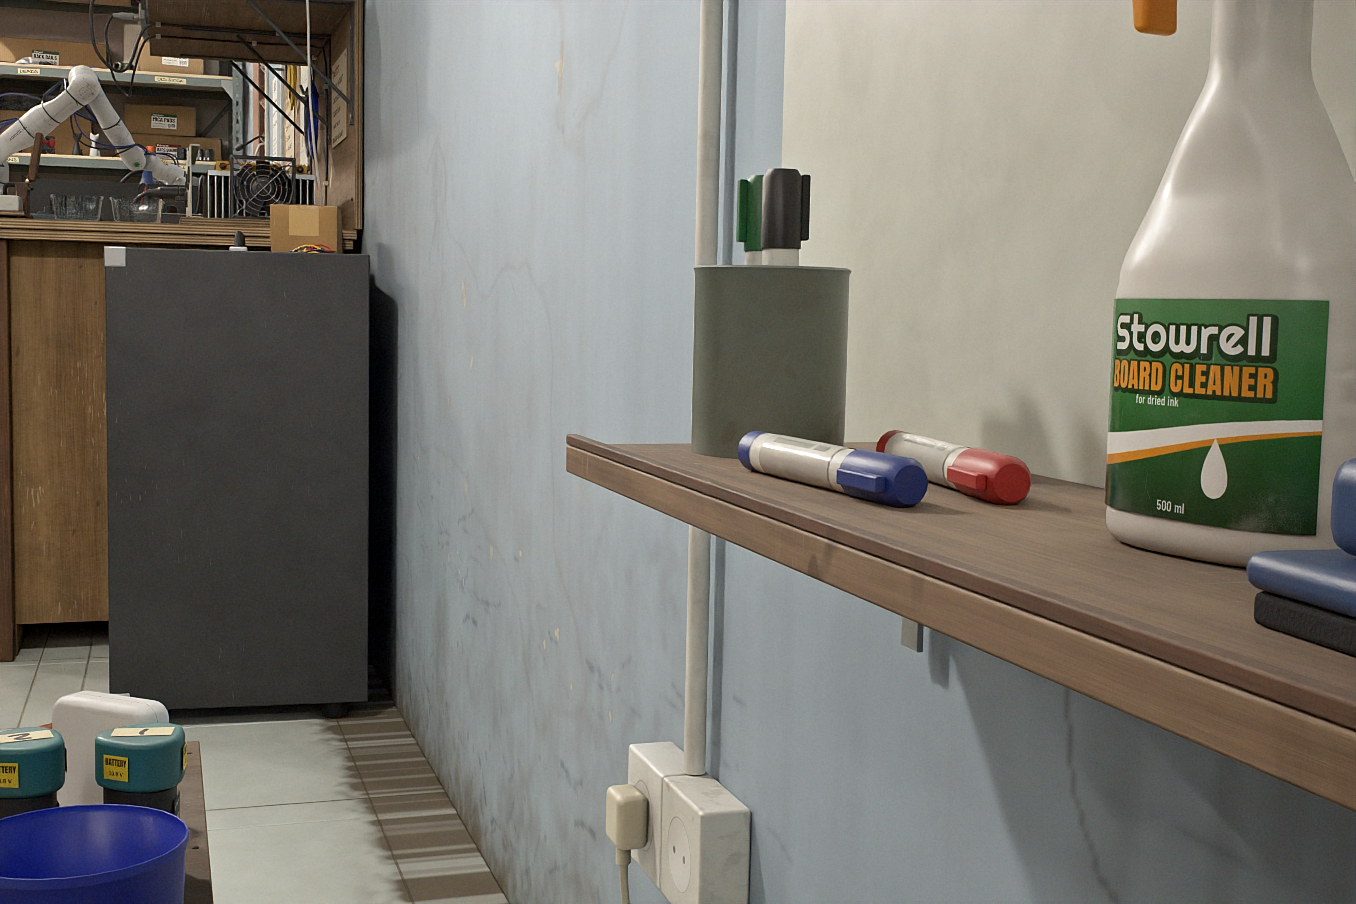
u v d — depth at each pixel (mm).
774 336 741
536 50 1678
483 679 1981
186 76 6907
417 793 2243
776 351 742
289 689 2591
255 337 2527
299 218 2744
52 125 5090
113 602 2510
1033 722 729
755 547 553
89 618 3071
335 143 3395
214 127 7415
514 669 1805
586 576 1496
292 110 4483
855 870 918
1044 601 372
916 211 822
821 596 963
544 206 1648
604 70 1423
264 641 2574
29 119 5065
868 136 877
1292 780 290
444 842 2042
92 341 3027
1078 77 676
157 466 2508
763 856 1059
